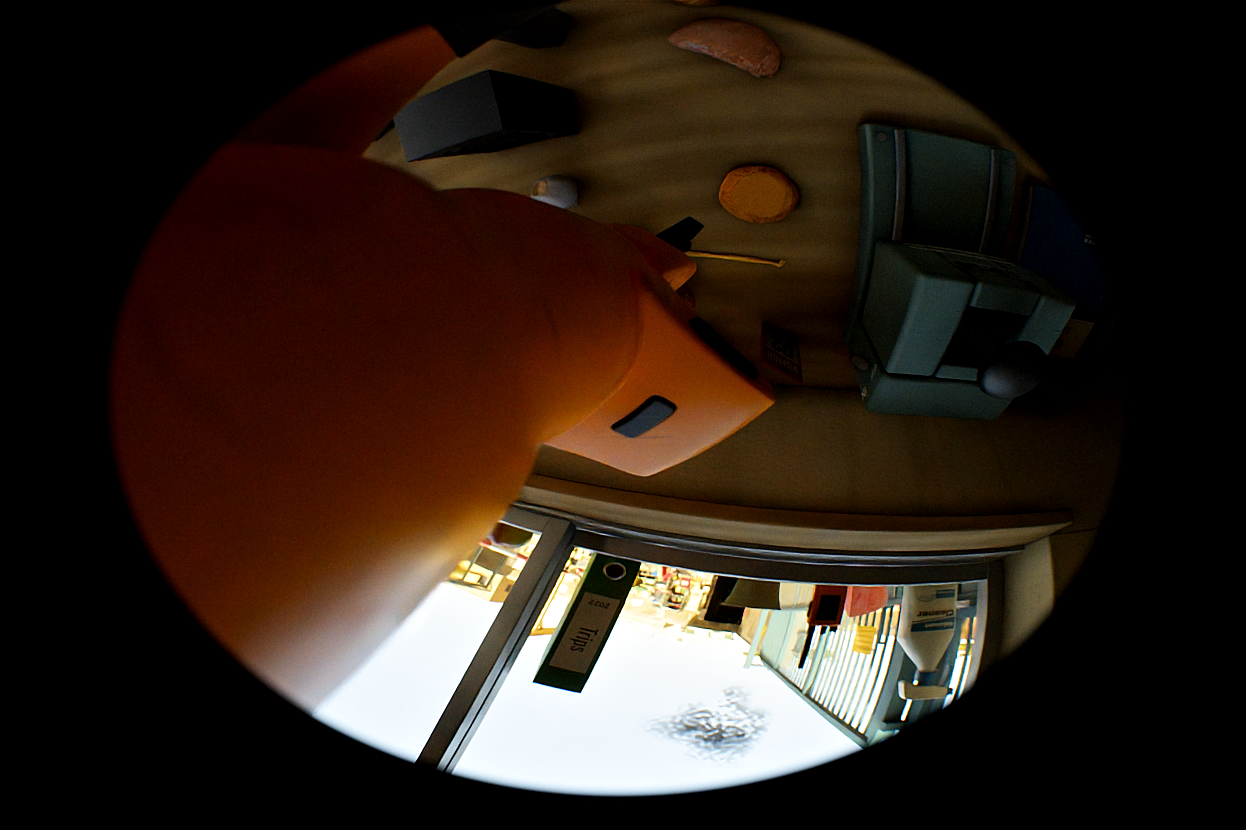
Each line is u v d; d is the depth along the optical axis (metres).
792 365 0.334
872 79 0.099
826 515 0.242
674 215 0.288
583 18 0.101
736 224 0.278
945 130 0.110
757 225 0.272
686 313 0.097
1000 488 0.226
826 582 0.289
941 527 0.193
